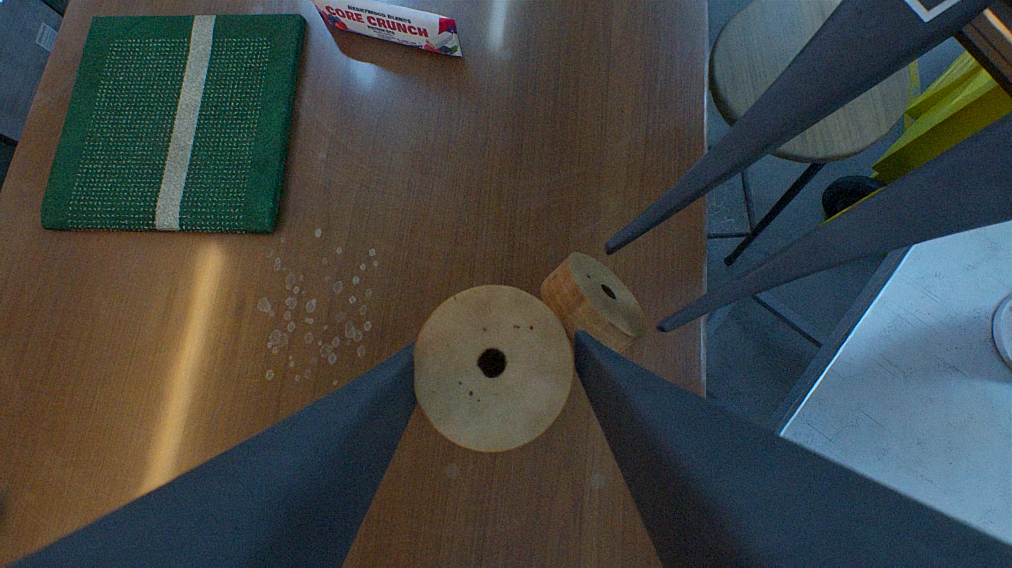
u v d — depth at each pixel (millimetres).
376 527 340
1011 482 491
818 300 1298
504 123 407
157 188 399
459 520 338
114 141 411
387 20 398
